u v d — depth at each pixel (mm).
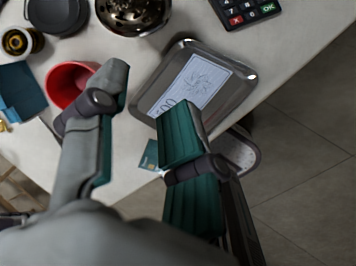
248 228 501
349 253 729
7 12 557
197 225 63
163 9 251
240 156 796
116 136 467
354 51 671
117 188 485
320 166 786
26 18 531
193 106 114
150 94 409
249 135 842
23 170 640
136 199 1367
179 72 372
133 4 250
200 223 63
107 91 96
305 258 838
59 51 503
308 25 254
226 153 827
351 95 696
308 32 255
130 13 255
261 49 295
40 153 592
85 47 469
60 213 51
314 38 252
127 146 456
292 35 268
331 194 766
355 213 714
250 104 316
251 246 443
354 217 716
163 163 100
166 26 373
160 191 1266
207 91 346
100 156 67
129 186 468
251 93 313
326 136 764
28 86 521
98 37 449
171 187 90
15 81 498
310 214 819
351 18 223
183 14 352
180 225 69
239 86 320
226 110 330
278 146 882
